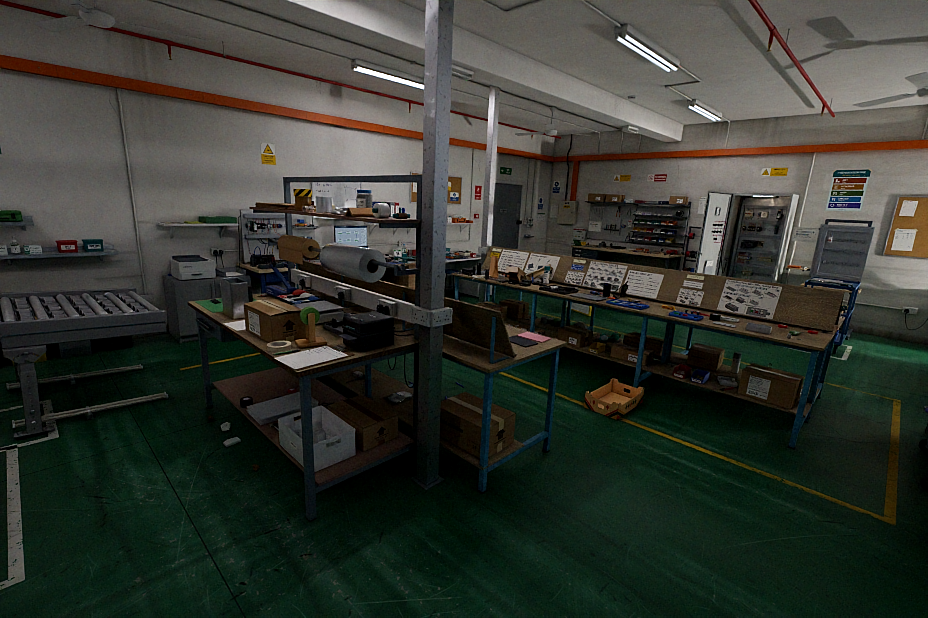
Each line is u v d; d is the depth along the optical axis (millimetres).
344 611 1821
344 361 2228
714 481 2817
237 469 2723
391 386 3607
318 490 2314
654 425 3517
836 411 3921
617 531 2342
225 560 2047
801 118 6800
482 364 2429
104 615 1759
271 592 1893
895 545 2330
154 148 4791
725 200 7046
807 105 6205
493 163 5700
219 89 5111
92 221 4547
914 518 2549
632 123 6620
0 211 3909
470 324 2615
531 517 2418
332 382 4061
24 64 3948
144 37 4174
